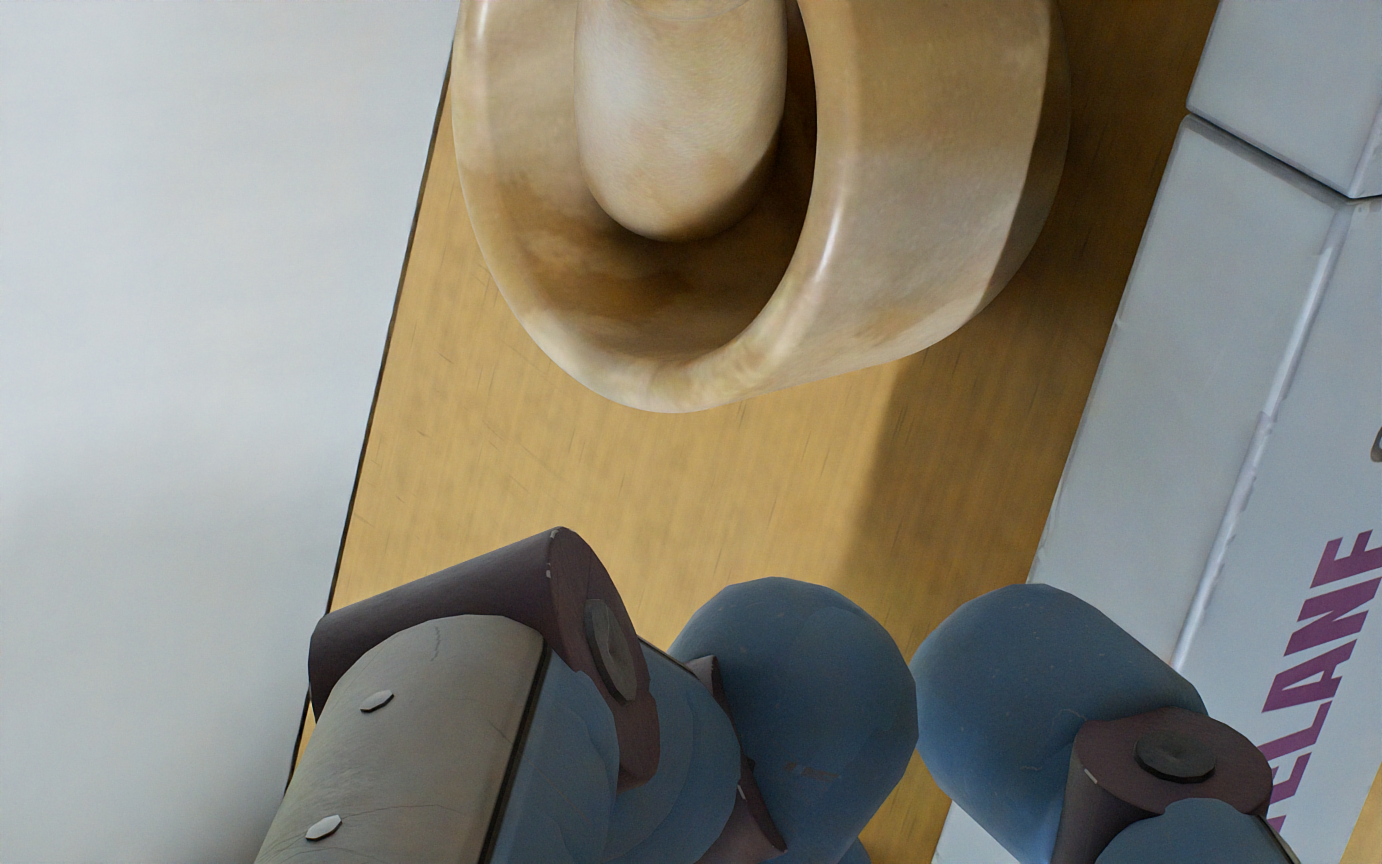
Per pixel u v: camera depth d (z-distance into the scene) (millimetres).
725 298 402
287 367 519
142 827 556
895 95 344
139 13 456
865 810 214
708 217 387
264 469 528
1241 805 216
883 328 366
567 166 402
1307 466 310
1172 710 227
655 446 464
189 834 567
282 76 483
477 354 496
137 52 460
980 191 360
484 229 392
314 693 177
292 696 566
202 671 545
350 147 502
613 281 396
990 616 235
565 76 401
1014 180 365
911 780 431
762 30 333
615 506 474
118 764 542
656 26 323
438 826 149
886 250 351
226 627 543
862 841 441
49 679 518
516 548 179
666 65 331
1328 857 368
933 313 372
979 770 231
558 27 397
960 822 342
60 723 526
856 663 209
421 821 149
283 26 477
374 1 488
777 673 208
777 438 442
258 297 505
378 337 531
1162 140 379
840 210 342
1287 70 292
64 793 536
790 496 442
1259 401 300
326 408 531
